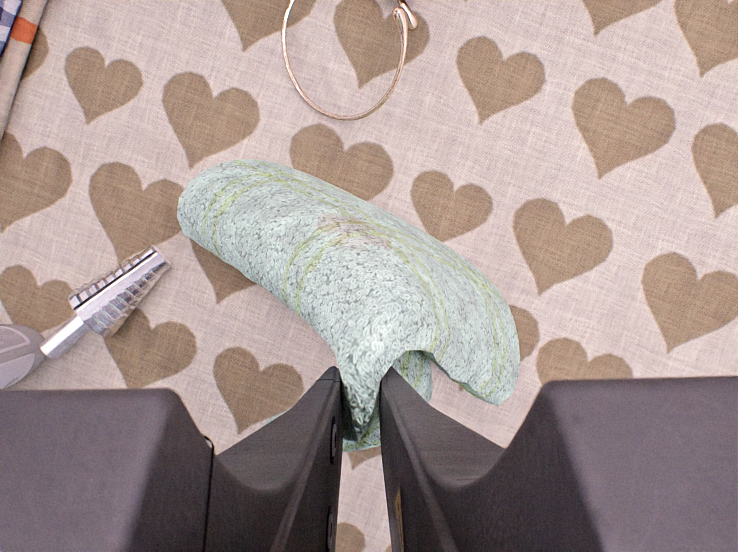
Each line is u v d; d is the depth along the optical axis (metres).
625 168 0.268
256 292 0.280
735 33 0.261
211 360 0.284
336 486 0.120
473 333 0.172
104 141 0.278
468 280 0.193
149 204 0.279
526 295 0.274
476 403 0.279
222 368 0.284
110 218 0.280
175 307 0.282
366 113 0.258
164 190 0.278
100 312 0.261
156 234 0.280
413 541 0.080
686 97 0.264
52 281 0.284
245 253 0.174
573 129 0.268
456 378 0.168
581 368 0.276
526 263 0.273
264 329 0.281
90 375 0.287
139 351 0.285
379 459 0.284
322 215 0.168
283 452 0.079
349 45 0.269
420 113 0.270
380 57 0.269
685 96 0.264
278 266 0.160
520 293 0.274
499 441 0.280
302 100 0.272
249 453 0.079
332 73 0.270
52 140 0.279
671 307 0.272
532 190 0.271
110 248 0.281
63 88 0.277
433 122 0.270
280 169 0.215
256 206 0.180
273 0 0.269
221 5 0.270
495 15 0.265
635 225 0.270
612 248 0.271
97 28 0.274
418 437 0.085
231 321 0.282
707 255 0.269
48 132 0.278
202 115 0.275
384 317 0.132
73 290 0.267
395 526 0.109
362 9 0.268
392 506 0.113
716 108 0.264
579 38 0.264
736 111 0.264
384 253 0.149
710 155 0.266
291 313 0.280
